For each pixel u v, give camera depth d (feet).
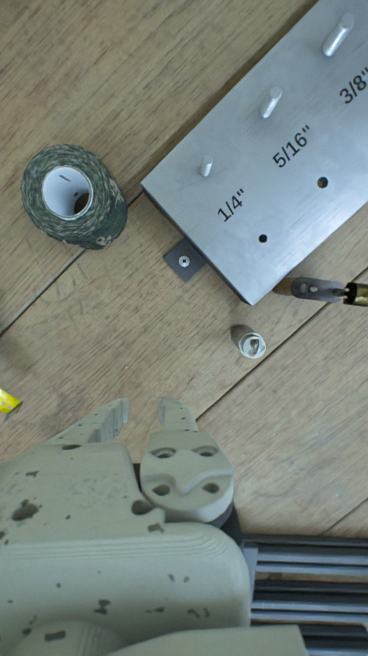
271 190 0.636
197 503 0.169
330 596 0.865
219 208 0.639
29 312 0.764
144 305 0.768
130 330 0.777
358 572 0.828
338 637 0.910
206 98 0.695
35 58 0.675
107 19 0.666
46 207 0.572
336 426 0.831
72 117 0.695
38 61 0.676
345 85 0.607
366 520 0.880
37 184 0.561
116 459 0.204
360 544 0.863
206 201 0.637
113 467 0.195
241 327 0.743
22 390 0.797
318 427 0.830
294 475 0.852
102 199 0.571
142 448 0.830
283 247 0.655
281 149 0.623
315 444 0.838
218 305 0.771
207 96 0.694
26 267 0.747
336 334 0.790
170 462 0.199
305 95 0.608
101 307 0.766
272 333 0.786
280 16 0.671
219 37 0.676
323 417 0.826
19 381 0.793
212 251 0.653
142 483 0.187
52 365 0.788
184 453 0.208
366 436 0.838
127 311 0.769
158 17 0.667
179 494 0.175
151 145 0.708
